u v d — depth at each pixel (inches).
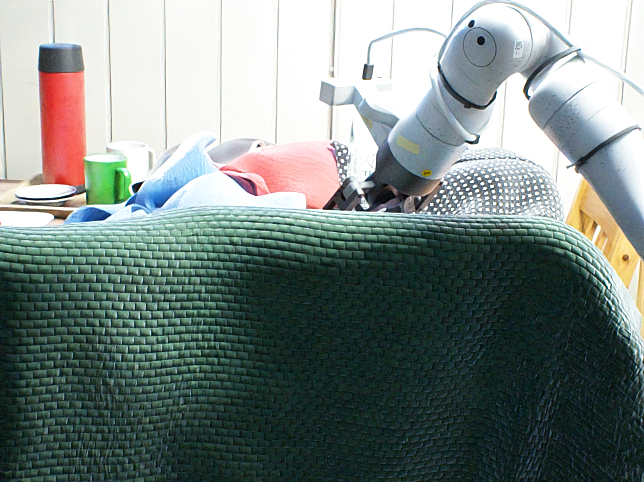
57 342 40.18
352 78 48.71
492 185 68.39
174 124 91.33
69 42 90.29
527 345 43.85
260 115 90.50
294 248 42.61
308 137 90.63
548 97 40.02
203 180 61.85
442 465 45.74
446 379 44.24
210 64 89.75
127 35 89.72
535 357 43.76
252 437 43.81
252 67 89.51
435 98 43.32
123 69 90.49
